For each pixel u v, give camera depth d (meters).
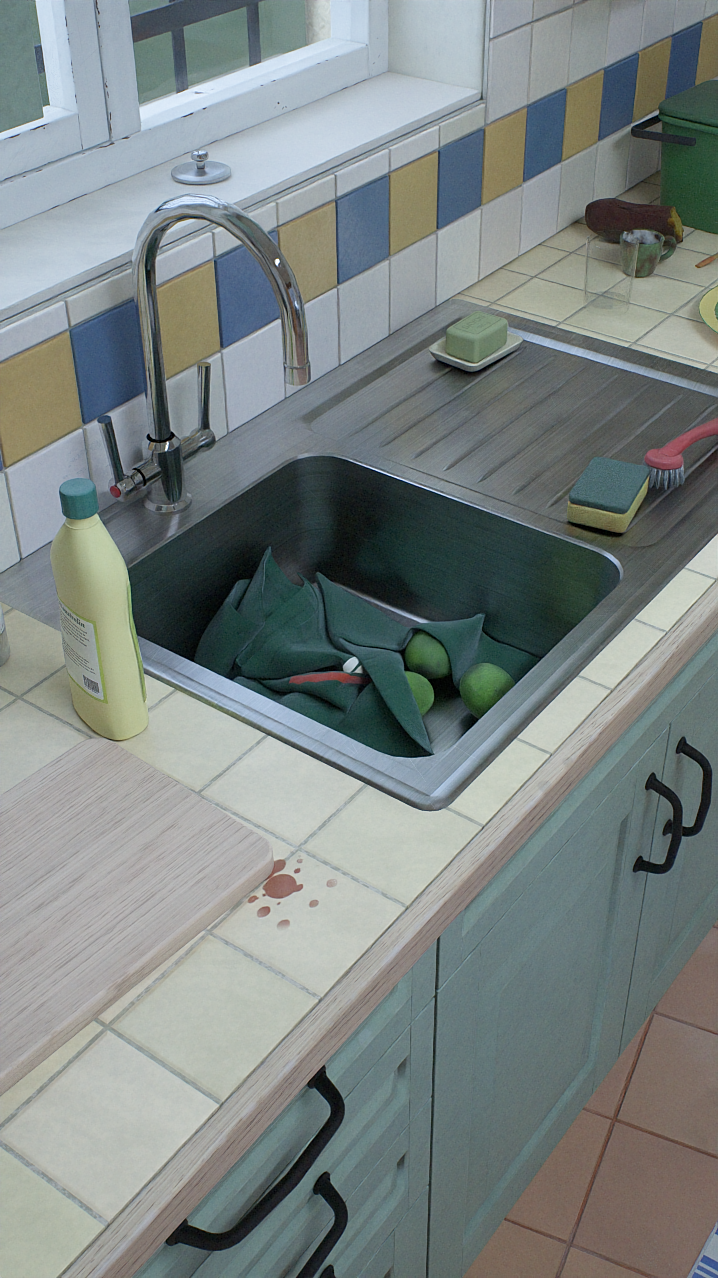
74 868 1.112
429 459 1.651
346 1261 1.335
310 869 1.136
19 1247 0.885
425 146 1.805
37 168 1.530
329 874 1.132
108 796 1.176
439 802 1.189
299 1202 1.187
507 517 1.544
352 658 1.522
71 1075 0.985
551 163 2.080
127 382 1.514
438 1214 1.506
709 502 1.559
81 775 1.196
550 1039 1.617
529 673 1.326
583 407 1.747
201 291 1.558
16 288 1.393
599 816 1.469
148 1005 1.031
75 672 1.241
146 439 1.515
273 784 1.214
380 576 1.695
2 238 1.494
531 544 1.539
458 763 1.229
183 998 1.036
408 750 1.480
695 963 2.203
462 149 1.877
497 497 1.584
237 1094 0.971
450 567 1.623
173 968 1.058
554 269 2.071
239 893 1.103
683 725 1.598
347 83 1.893
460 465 1.639
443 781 1.211
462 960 1.293
